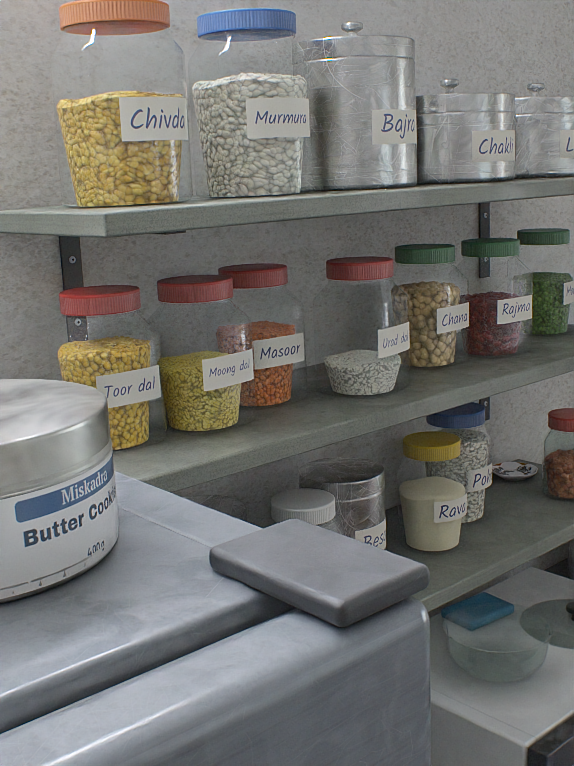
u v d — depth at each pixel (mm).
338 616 448
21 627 466
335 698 443
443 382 1203
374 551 504
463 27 1458
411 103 1119
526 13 1556
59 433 497
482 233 1546
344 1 1292
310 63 1094
